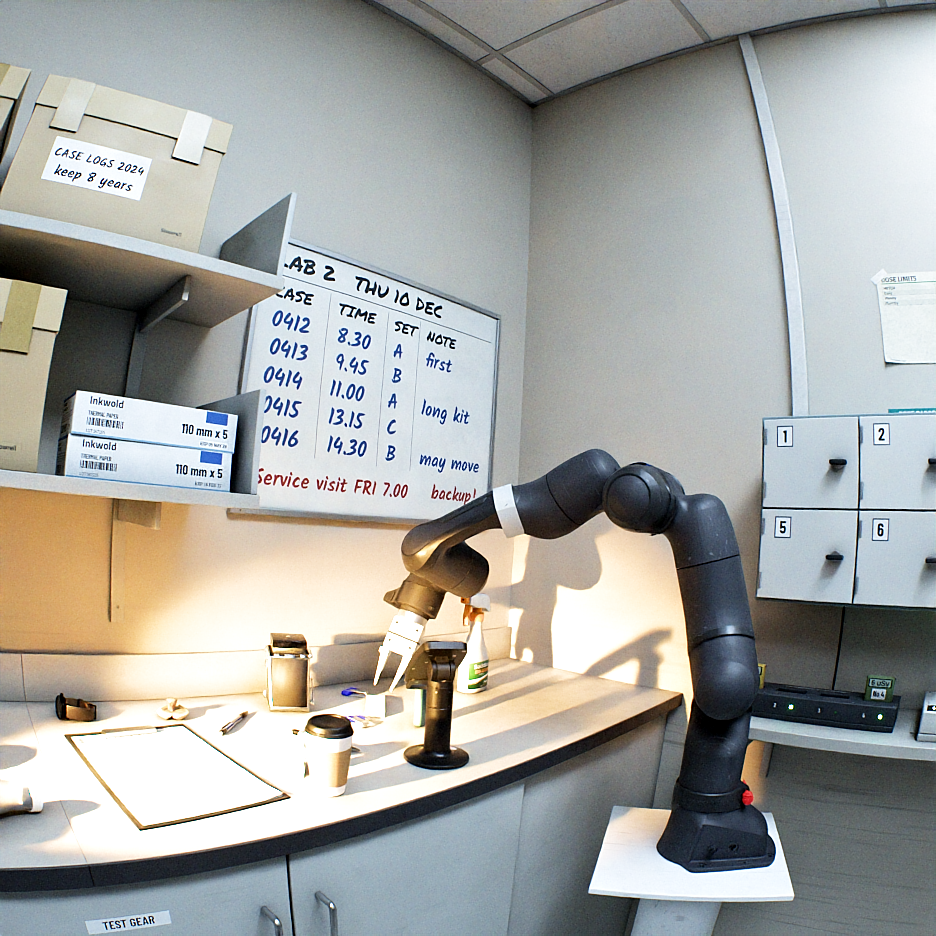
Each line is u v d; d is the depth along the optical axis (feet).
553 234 5.815
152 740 2.652
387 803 2.437
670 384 4.844
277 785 2.467
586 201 5.555
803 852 3.506
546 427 5.698
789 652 3.930
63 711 2.582
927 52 2.991
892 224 3.490
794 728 3.141
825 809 3.477
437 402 5.085
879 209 3.558
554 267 5.778
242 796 2.261
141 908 1.575
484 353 5.490
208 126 2.644
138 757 2.404
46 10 2.391
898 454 2.956
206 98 3.476
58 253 2.305
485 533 5.558
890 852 3.001
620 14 4.378
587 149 5.578
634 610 4.891
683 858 2.764
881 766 3.248
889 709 2.823
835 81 3.699
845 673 3.595
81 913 1.395
